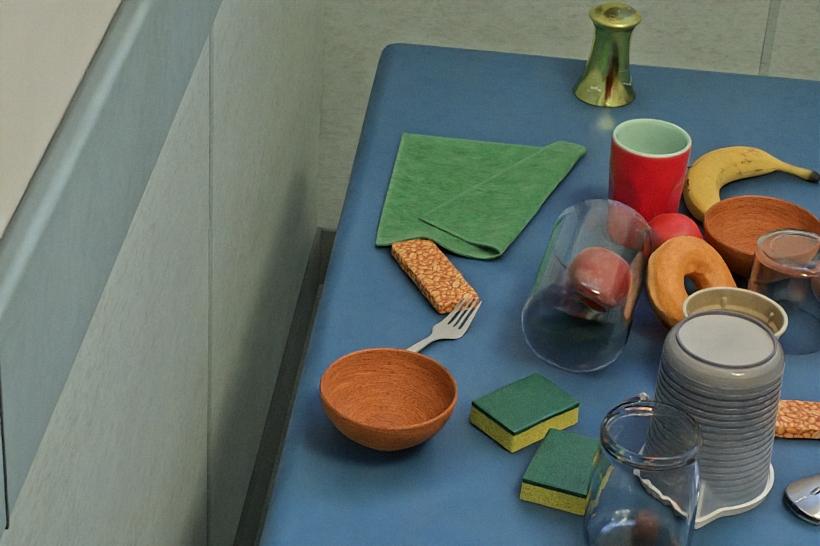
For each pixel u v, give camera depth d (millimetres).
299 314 2893
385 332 1981
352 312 2007
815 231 2099
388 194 2195
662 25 2862
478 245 2112
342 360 1848
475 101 2388
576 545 1731
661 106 2403
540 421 1838
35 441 1265
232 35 2052
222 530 2360
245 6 2122
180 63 1641
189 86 1828
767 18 2841
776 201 2130
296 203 2782
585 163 2280
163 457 1891
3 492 1197
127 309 1641
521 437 1830
